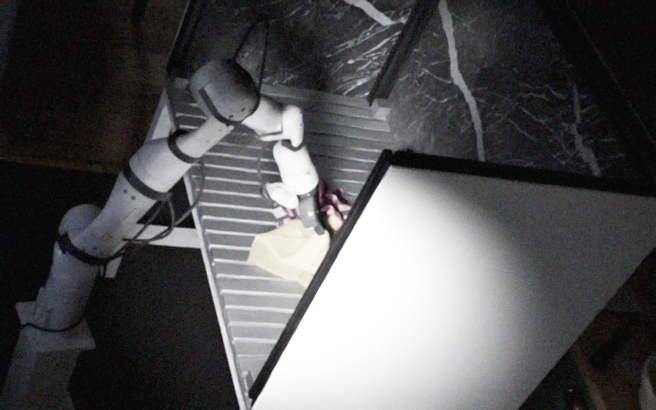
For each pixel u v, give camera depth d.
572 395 2.630
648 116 3.104
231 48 2.957
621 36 3.291
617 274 2.215
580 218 2.052
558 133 2.461
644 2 3.211
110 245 2.219
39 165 3.706
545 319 2.280
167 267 3.606
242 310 2.478
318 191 2.541
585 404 2.613
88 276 2.304
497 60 2.689
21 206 3.556
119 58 4.236
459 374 2.367
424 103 2.983
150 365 3.318
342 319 2.125
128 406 3.192
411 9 2.992
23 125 3.806
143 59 4.285
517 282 2.160
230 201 2.702
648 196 2.058
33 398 2.550
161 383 3.288
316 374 2.246
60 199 3.637
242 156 2.831
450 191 1.914
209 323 3.511
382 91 3.139
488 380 2.411
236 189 2.739
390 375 2.310
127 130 3.980
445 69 2.898
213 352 3.438
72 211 2.241
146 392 3.247
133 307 3.443
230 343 2.428
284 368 2.205
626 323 2.741
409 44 3.042
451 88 2.866
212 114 2.017
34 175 3.667
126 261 3.560
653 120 3.140
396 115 3.115
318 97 3.119
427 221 1.961
